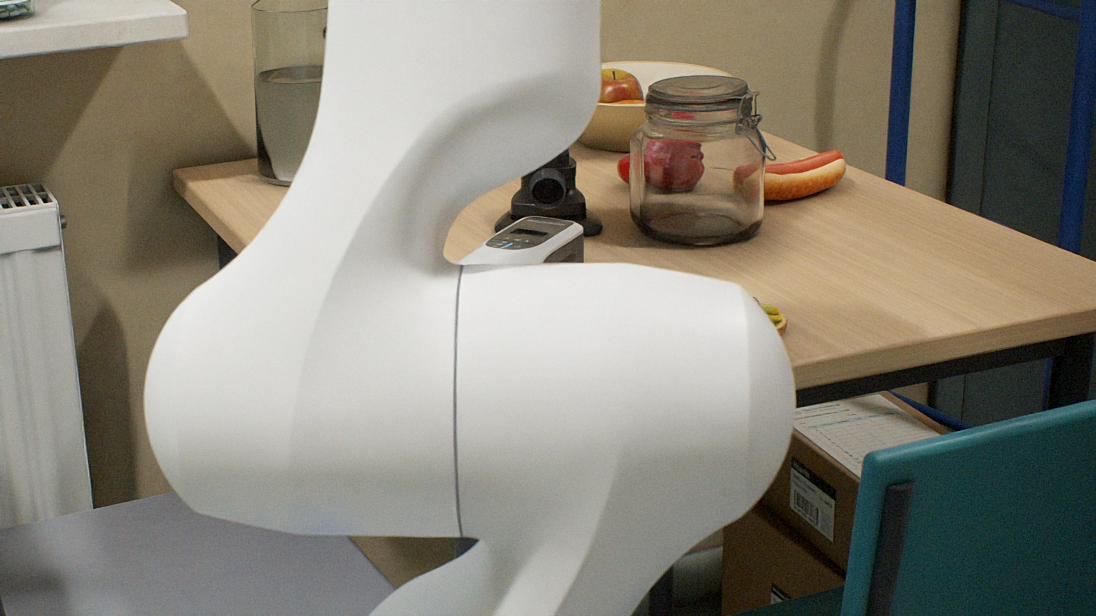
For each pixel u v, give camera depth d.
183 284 1.975
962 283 1.443
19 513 1.859
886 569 0.984
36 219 1.758
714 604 2.384
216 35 1.892
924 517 0.985
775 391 0.628
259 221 1.705
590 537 0.631
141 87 1.882
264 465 0.636
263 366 0.633
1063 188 1.835
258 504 0.650
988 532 1.012
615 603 0.655
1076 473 1.020
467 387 0.621
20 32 1.619
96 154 1.889
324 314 0.629
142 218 1.931
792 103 2.182
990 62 2.252
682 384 0.616
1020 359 1.427
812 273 1.484
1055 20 2.282
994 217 2.356
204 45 1.891
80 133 1.875
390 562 2.199
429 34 0.633
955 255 1.512
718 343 0.622
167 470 0.661
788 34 2.146
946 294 1.420
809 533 2.071
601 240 1.598
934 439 0.972
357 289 0.631
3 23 1.638
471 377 0.622
